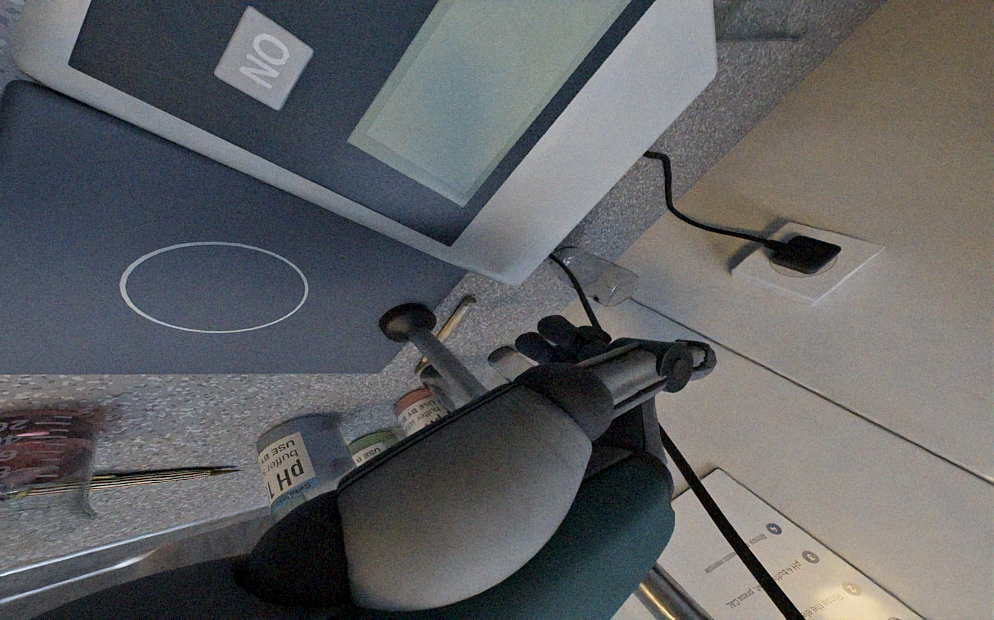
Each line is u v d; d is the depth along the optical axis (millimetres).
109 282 132
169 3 86
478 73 119
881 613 251
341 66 105
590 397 60
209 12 89
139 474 230
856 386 296
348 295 201
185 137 103
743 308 360
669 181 334
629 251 451
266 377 234
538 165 150
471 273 276
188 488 272
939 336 278
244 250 151
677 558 325
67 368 145
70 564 256
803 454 302
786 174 375
